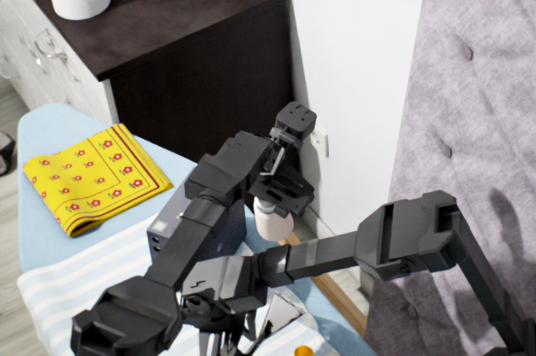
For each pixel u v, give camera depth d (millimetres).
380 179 2481
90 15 2413
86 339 1239
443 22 1689
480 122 1684
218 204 1390
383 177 2463
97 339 1247
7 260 2949
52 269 1805
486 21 1602
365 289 2824
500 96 1626
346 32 2311
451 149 1793
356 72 2352
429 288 1951
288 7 2513
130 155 1985
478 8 1608
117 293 1304
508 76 1597
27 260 1825
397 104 2250
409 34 2082
